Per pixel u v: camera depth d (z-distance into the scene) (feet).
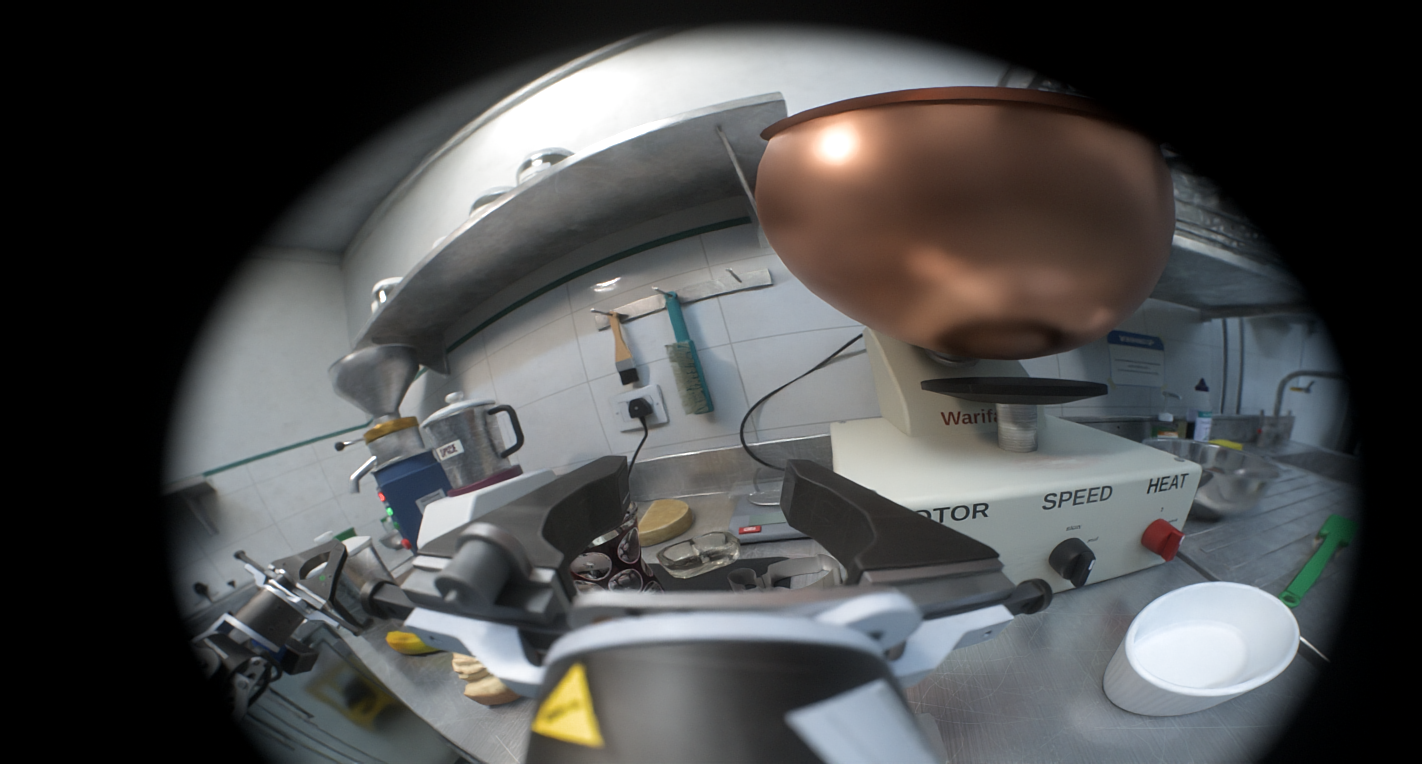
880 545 0.260
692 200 1.177
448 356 1.987
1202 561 0.489
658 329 1.762
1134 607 0.500
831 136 0.223
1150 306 0.963
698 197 1.151
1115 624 0.487
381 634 0.807
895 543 0.264
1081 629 0.530
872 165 0.249
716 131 0.547
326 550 0.505
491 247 1.011
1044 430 0.968
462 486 1.367
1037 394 0.523
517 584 0.181
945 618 0.208
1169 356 1.093
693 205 1.244
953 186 0.228
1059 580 0.654
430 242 1.338
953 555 0.249
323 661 0.879
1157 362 1.155
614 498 0.373
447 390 2.165
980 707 0.449
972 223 0.279
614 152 0.571
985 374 1.032
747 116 0.459
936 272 0.416
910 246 0.381
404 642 0.702
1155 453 0.556
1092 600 0.600
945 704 0.489
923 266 0.415
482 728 0.470
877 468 0.848
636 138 0.509
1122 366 1.280
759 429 2.001
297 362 1.330
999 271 0.350
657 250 1.471
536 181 0.612
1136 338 1.136
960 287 0.429
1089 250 0.227
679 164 0.773
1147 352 1.152
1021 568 0.654
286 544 1.382
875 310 0.644
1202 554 0.512
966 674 0.551
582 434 2.188
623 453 2.213
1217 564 0.439
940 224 0.308
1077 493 0.540
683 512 1.650
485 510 1.268
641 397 1.967
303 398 1.561
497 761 0.374
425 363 1.791
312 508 1.806
